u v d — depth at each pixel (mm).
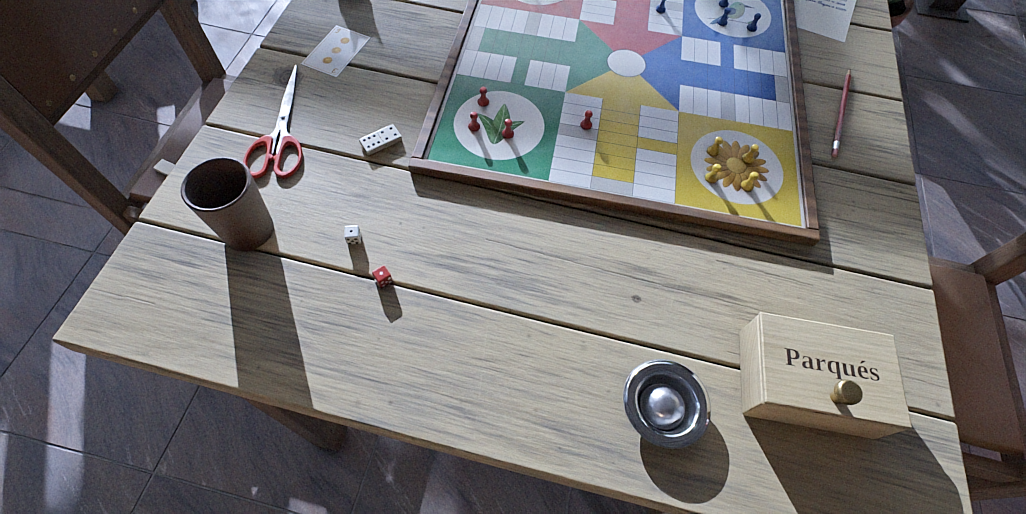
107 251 1414
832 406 480
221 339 538
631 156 663
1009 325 1423
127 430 1200
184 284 565
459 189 639
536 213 627
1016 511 1202
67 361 1270
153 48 1786
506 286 580
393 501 1154
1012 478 820
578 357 545
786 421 516
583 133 677
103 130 1610
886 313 584
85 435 1192
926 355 562
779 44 776
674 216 622
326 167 647
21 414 1208
